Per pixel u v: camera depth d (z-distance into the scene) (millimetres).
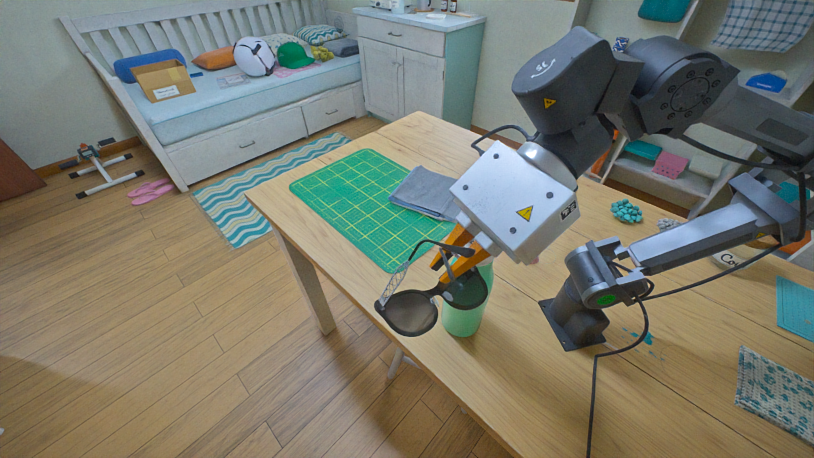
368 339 1318
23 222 1848
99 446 1035
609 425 439
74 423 1083
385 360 1253
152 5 2183
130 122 2363
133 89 2085
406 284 617
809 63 1231
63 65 2009
